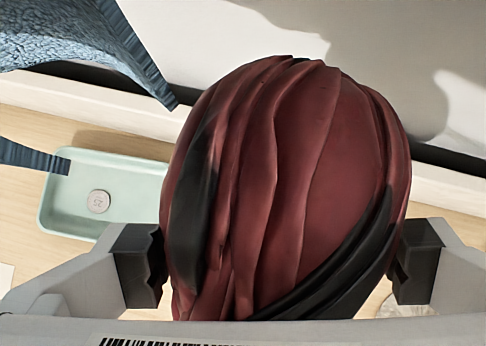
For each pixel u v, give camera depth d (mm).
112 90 324
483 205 347
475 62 202
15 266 382
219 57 275
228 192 86
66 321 60
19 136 407
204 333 57
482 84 221
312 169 84
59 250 387
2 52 139
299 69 101
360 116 96
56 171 94
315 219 84
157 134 384
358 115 96
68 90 323
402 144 100
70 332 57
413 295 96
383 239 90
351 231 85
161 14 234
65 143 407
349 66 243
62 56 151
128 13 240
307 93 95
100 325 59
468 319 57
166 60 300
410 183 95
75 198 393
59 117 412
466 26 175
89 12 95
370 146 93
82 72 369
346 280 83
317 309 85
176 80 337
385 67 233
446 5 166
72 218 389
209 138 92
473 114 261
